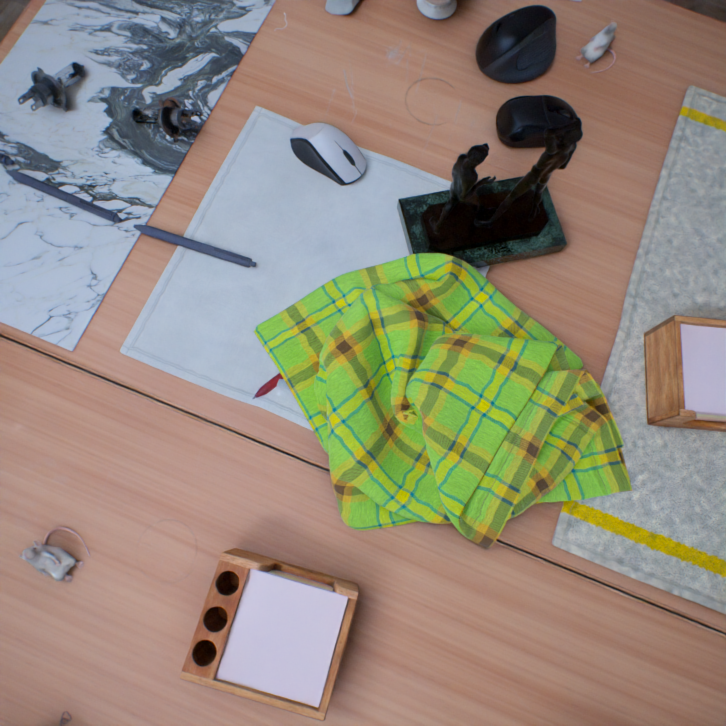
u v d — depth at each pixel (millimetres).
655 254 641
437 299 579
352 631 527
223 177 639
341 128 665
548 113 641
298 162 649
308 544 544
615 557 553
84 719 496
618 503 567
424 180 652
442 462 513
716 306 629
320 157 621
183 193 632
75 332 582
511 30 647
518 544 557
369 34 702
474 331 602
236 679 462
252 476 557
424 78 690
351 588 486
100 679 505
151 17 687
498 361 536
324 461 565
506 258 618
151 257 610
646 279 632
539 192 572
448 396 516
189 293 601
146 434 562
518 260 634
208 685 454
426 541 551
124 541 535
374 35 702
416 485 534
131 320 591
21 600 517
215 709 504
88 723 495
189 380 577
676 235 649
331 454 526
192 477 554
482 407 528
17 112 644
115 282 601
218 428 568
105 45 673
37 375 571
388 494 521
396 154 660
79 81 659
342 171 627
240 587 475
